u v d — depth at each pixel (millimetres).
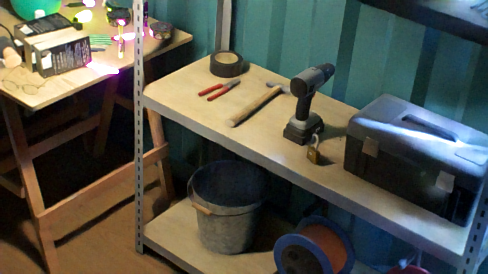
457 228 1971
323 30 2444
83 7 2871
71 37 2397
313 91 2180
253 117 2363
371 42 2389
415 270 2327
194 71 2589
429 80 2309
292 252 2445
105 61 2519
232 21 2732
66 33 2437
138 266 2753
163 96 2430
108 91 3059
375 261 2703
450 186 1932
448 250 1898
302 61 2598
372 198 2053
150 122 2964
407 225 1966
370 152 2055
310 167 2155
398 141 1991
